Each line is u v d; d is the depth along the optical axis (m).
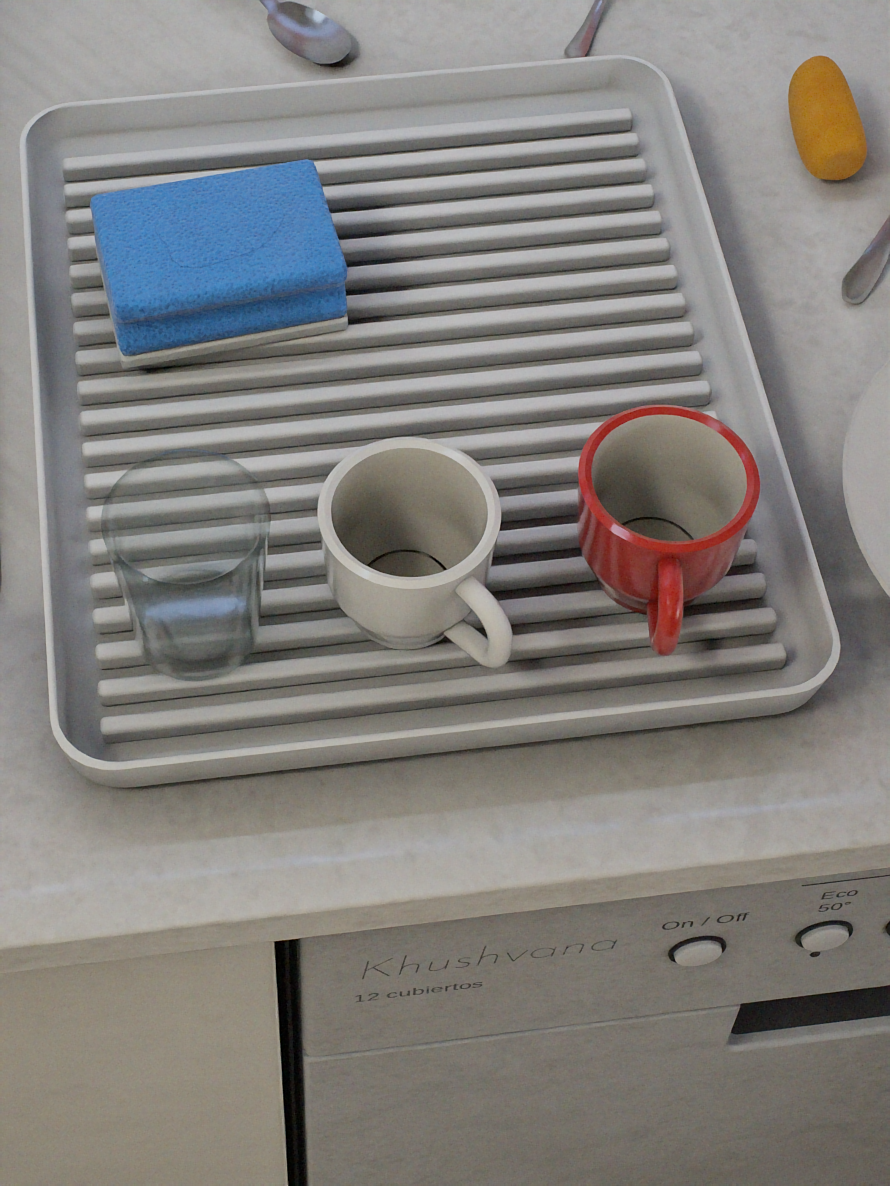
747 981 0.860
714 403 0.836
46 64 0.949
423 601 0.715
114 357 0.836
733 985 0.861
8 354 0.853
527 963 0.817
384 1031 0.853
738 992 0.868
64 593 0.779
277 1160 0.965
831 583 0.792
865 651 0.776
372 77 0.911
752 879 0.741
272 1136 0.940
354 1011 0.832
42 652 0.773
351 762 0.748
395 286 0.868
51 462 0.809
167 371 0.844
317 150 0.905
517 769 0.747
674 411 0.750
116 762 0.720
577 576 0.782
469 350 0.839
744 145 0.923
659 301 0.854
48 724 0.756
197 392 0.835
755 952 0.837
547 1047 0.892
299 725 0.752
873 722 0.759
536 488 0.812
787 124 0.930
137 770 0.723
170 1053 0.850
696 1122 0.991
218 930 0.719
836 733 0.756
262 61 0.951
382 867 0.725
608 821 0.735
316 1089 0.896
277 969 1.072
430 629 0.733
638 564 0.728
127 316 0.807
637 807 0.739
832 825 0.735
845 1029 0.929
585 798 0.740
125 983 0.791
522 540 0.787
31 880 0.721
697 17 0.969
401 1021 0.847
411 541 0.773
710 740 0.754
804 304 0.871
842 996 0.934
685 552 0.717
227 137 0.917
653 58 0.954
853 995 0.934
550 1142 0.987
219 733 0.750
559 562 0.781
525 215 0.888
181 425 0.826
